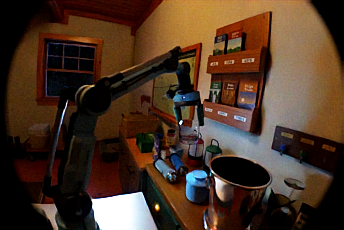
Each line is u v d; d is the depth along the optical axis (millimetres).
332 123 454
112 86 349
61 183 301
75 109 2844
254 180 543
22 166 1932
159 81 1848
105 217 514
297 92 570
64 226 288
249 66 710
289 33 586
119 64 3089
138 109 2780
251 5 745
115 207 570
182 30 1391
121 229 474
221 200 446
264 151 696
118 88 350
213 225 489
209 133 1051
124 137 1559
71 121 315
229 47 849
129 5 2343
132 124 1493
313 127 515
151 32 2187
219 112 886
